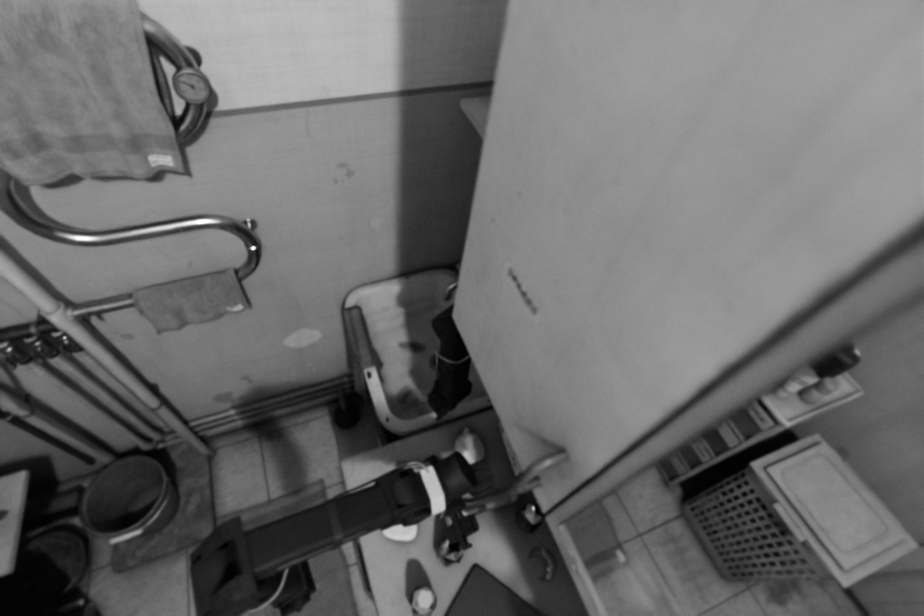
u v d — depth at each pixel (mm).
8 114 672
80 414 1447
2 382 1220
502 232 444
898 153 149
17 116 680
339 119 972
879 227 158
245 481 1784
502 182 418
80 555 1591
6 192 767
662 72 225
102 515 1519
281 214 1115
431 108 1032
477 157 1201
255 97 872
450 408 996
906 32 142
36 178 753
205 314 1152
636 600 364
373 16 834
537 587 898
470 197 1313
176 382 1498
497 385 563
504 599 866
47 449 1531
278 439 1893
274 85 868
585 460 397
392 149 1083
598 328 331
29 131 700
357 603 1583
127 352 1300
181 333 1320
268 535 534
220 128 894
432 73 966
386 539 924
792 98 174
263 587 601
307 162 1027
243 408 1743
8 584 1484
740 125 195
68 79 673
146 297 1050
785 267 192
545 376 432
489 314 530
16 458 1509
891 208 154
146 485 1690
